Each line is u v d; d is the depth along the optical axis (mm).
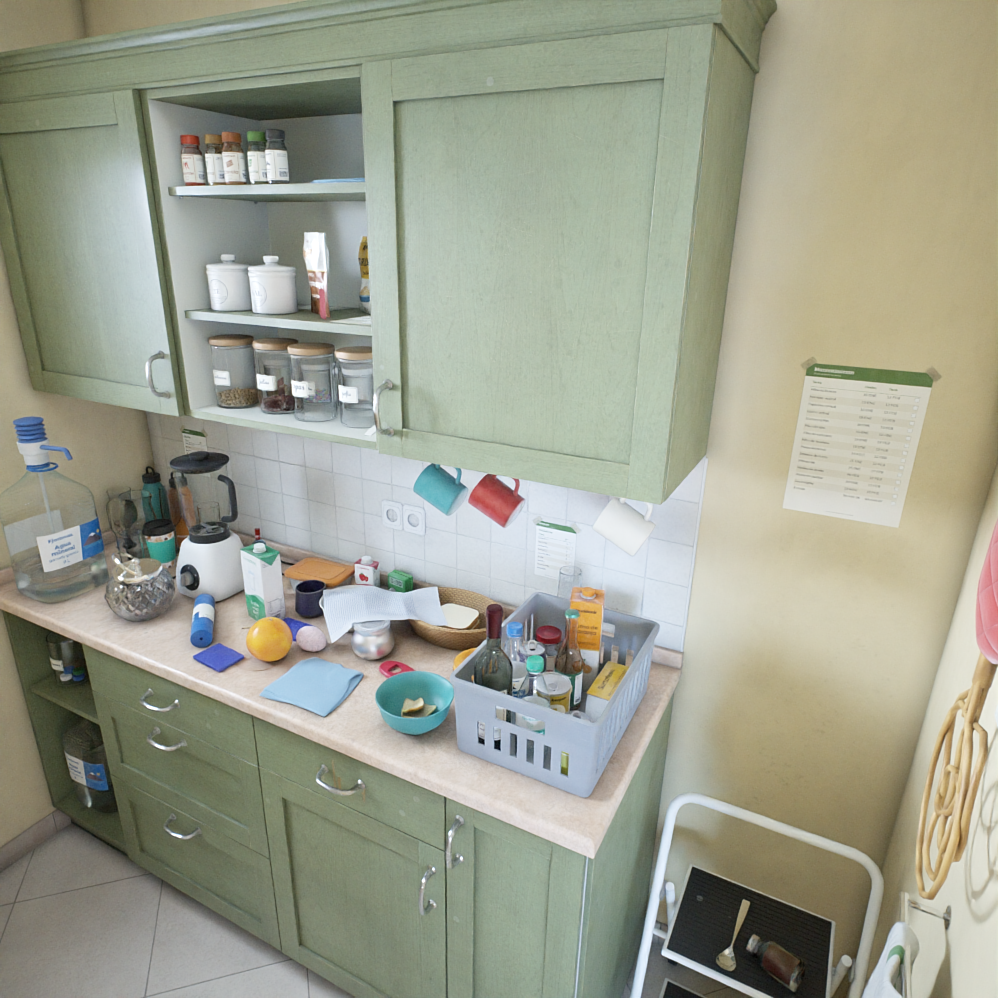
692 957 1447
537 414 1258
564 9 1044
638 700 1496
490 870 1352
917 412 1279
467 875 1377
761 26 1189
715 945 1473
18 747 2130
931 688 1415
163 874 1997
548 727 1244
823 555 1434
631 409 1173
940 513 1311
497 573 1833
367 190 1295
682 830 1810
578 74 1046
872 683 1467
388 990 1648
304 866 1655
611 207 1089
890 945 935
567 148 1093
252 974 1864
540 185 1131
